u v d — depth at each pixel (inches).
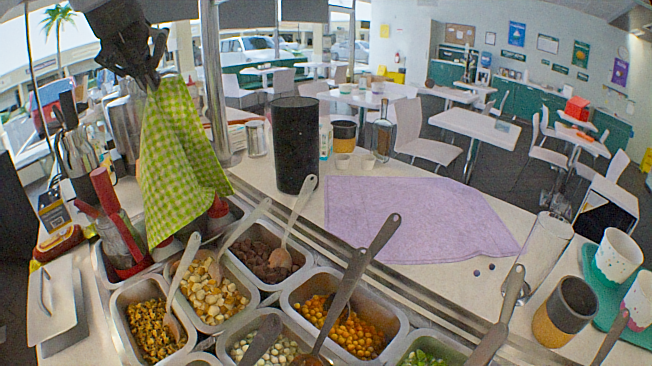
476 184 93.64
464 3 194.33
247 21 168.18
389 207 21.58
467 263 15.88
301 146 20.68
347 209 20.75
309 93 97.48
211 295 13.88
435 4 214.57
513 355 9.60
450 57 229.98
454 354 10.67
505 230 18.42
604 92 130.95
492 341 7.71
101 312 11.52
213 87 24.12
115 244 14.71
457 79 218.25
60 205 17.34
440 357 11.36
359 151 31.65
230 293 15.23
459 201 22.21
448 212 20.83
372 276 15.39
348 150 30.50
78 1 6.42
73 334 9.49
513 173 102.47
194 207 15.82
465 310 11.41
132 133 23.15
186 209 15.34
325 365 11.08
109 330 10.58
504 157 117.90
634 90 105.84
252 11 167.17
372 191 23.73
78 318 10.51
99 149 29.58
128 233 14.72
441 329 11.82
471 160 67.29
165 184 14.69
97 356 9.04
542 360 8.50
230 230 18.79
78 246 16.00
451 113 68.31
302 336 11.83
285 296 13.99
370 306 13.96
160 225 14.99
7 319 30.52
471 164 67.77
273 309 13.20
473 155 66.38
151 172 14.48
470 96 97.52
